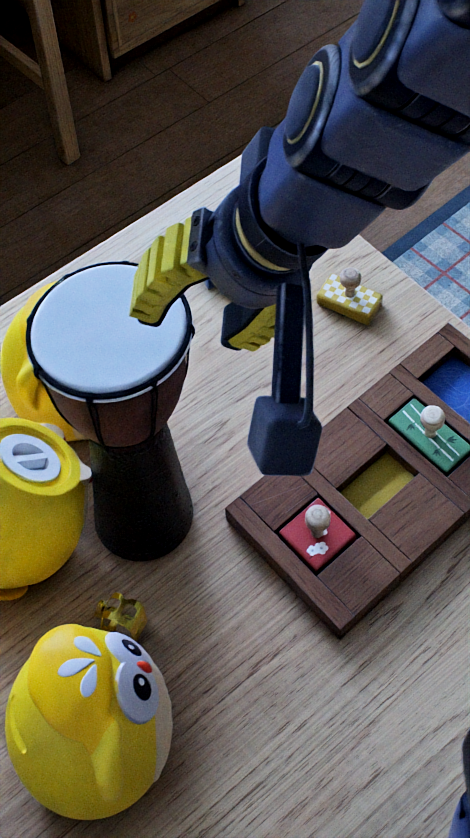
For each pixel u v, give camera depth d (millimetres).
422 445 789
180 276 489
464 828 226
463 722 684
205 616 738
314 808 658
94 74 2347
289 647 721
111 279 650
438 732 681
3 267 2017
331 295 888
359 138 352
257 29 2406
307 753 678
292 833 650
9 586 715
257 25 2415
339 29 2387
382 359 860
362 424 805
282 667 713
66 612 746
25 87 2334
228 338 553
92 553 772
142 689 620
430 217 2017
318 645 720
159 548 757
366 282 910
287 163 399
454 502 760
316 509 736
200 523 781
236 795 666
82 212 2092
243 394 848
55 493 691
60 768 602
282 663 714
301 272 426
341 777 668
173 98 2280
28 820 664
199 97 2277
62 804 617
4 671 723
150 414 633
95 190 2127
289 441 416
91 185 2136
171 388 634
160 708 633
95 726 592
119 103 2282
